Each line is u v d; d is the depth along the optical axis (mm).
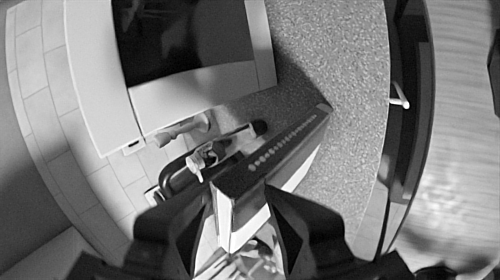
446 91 161
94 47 85
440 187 216
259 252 558
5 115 149
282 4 204
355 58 179
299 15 198
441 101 175
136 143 478
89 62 86
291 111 286
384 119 185
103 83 99
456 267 170
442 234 218
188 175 375
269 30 226
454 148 176
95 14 75
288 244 95
